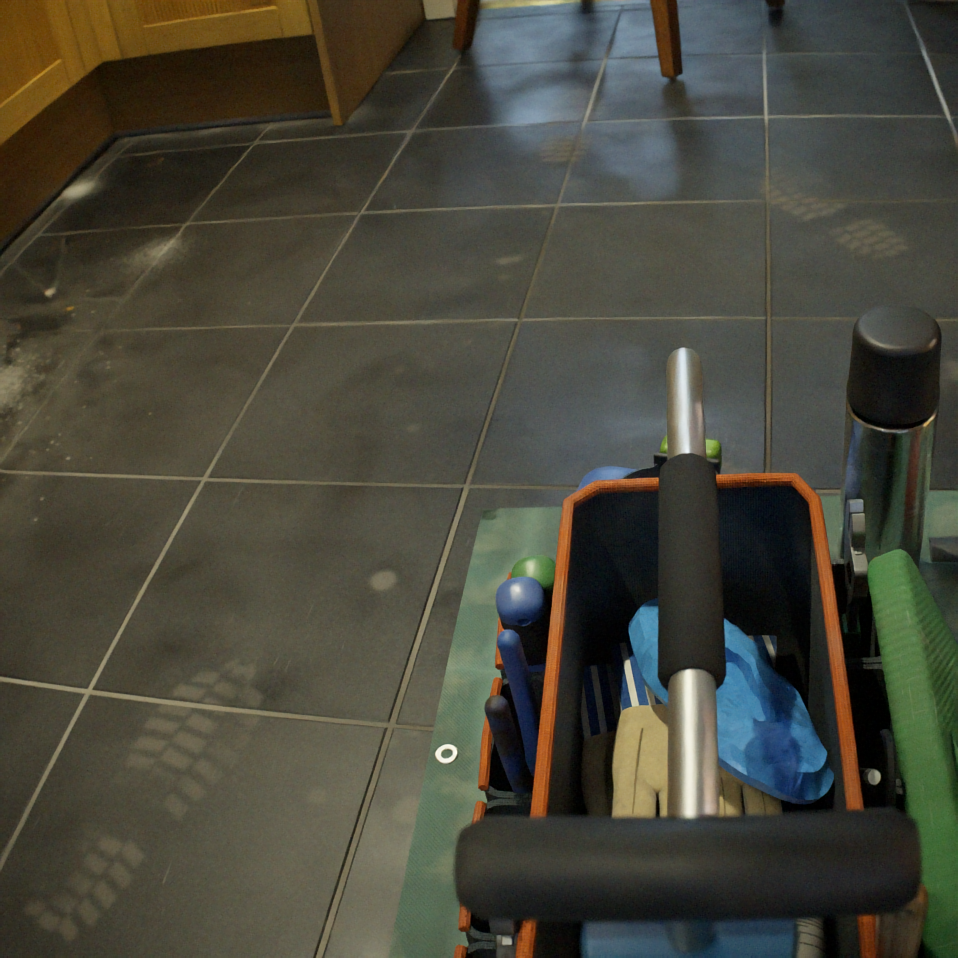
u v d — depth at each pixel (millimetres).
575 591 822
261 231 1706
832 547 1028
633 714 779
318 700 960
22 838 862
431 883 801
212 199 1832
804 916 276
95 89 2078
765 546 829
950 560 970
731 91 1920
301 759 909
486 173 1762
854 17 2183
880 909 271
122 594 1095
